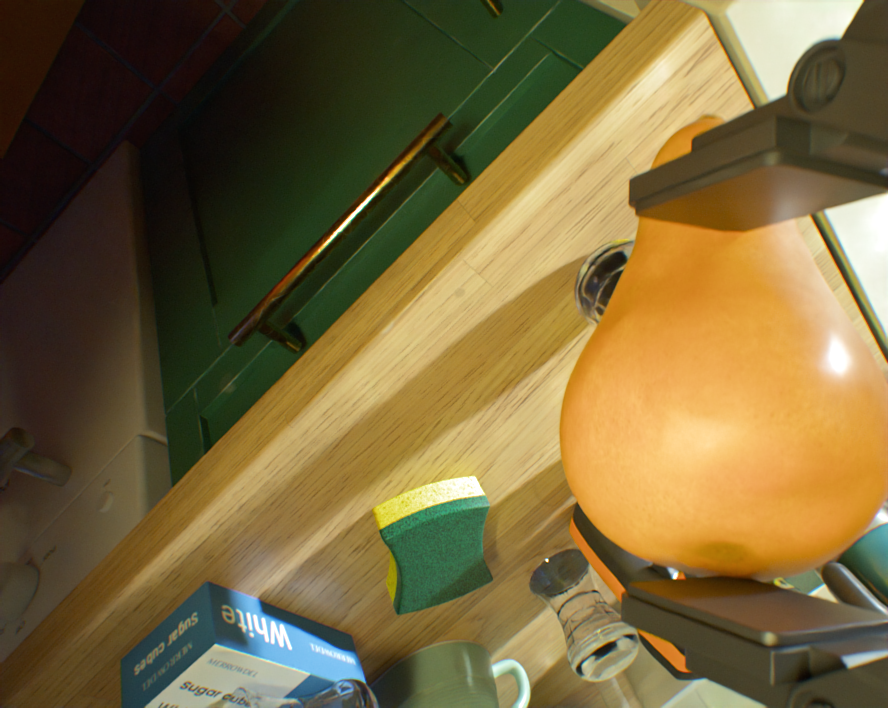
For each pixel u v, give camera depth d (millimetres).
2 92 1052
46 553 582
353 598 523
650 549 154
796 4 375
